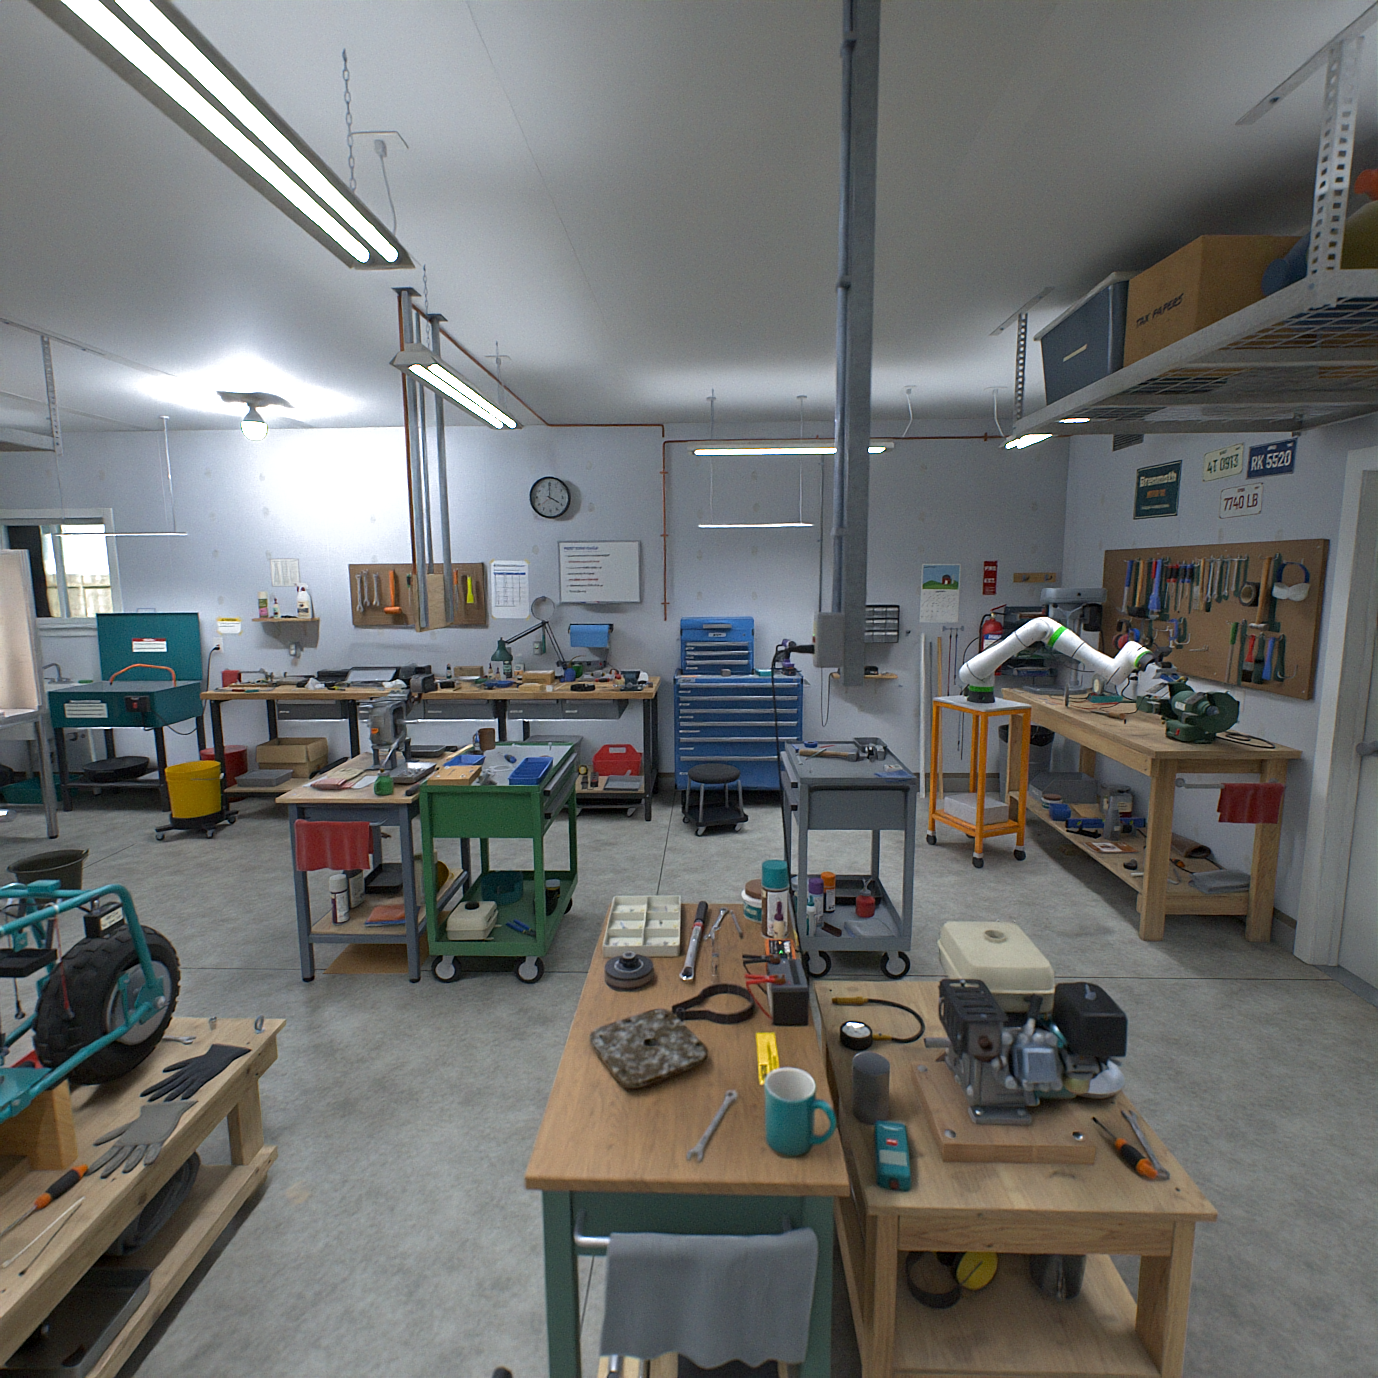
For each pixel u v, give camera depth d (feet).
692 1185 3.701
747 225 7.848
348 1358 5.464
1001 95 5.725
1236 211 7.624
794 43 5.144
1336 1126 7.651
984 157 6.579
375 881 12.154
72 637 19.492
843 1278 6.051
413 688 11.911
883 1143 4.757
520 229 7.898
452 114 5.909
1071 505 17.939
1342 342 7.989
